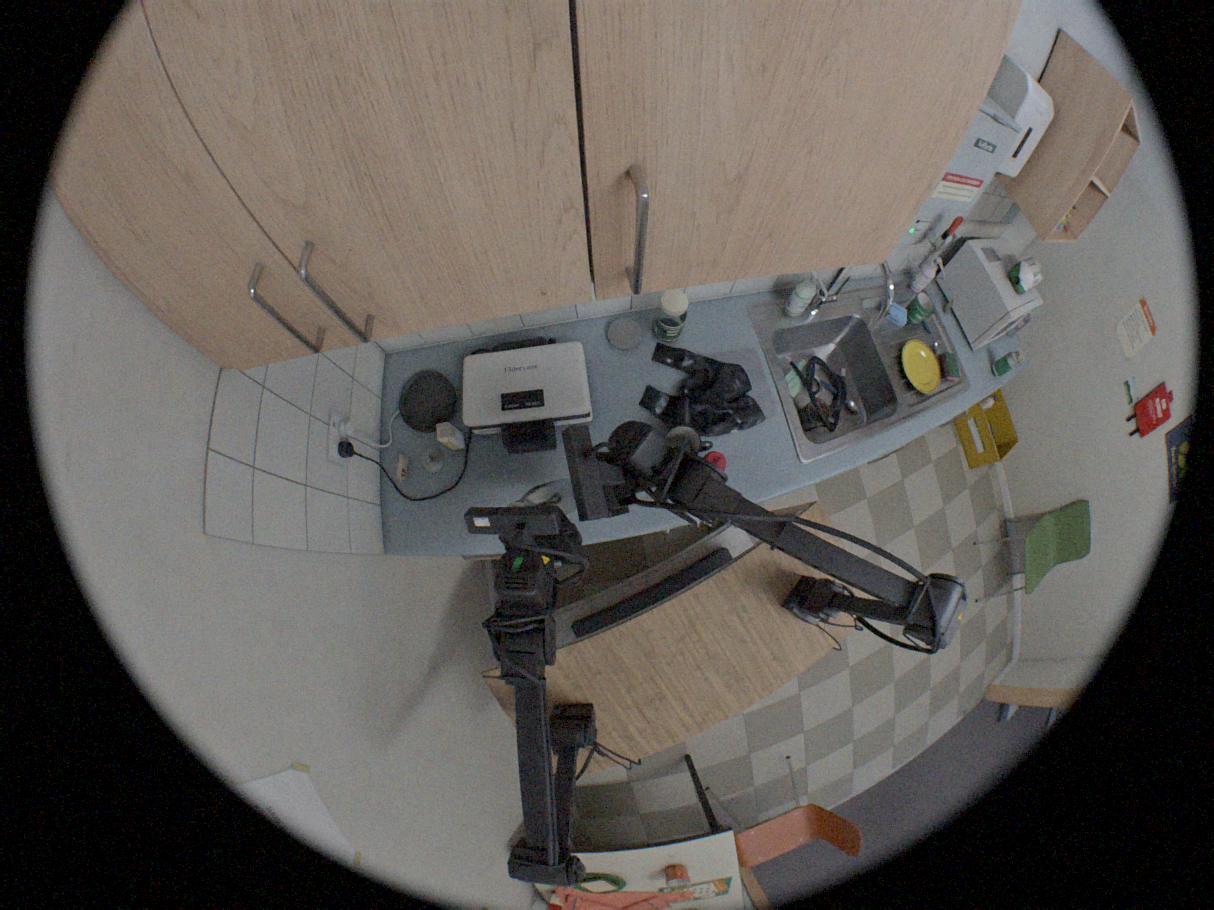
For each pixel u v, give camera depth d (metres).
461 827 0.275
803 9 0.166
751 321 1.062
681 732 0.540
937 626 0.217
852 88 0.223
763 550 0.777
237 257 0.235
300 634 0.349
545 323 1.060
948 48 0.164
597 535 0.795
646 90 0.224
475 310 0.409
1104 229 0.540
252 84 0.123
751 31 0.185
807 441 0.885
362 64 0.155
